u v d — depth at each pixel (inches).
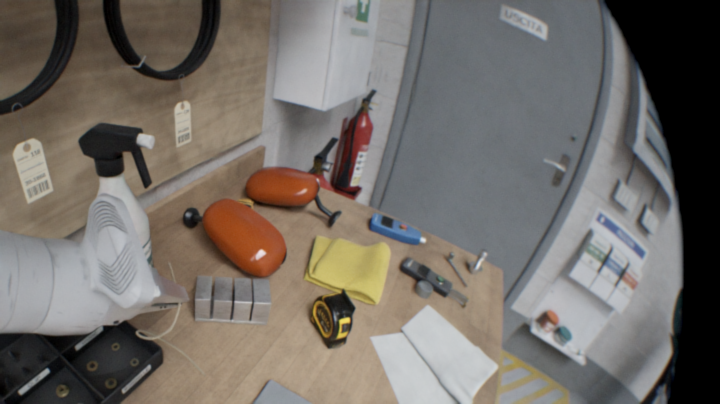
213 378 17.55
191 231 27.21
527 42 29.25
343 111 52.85
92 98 17.23
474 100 41.38
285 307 21.12
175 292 14.46
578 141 30.21
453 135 47.16
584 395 42.78
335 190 61.45
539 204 40.67
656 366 22.07
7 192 15.91
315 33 26.13
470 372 16.48
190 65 19.24
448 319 19.77
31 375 16.18
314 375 17.44
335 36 25.14
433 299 21.19
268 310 19.20
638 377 28.20
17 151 13.13
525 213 43.41
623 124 20.57
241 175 33.26
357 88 35.21
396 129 53.56
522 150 39.16
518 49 31.15
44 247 8.76
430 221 58.23
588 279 35.33
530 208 42.30
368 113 51.52
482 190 47.90
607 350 36.08
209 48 19.16
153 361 17.21
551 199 38.50
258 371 17.79
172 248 25.64
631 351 30.17
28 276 7.91
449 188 52.40
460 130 45.80
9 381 16.46
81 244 9.91
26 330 8.66
